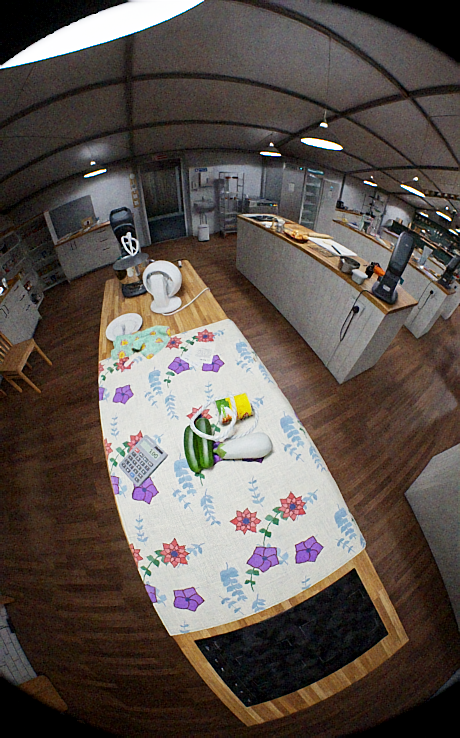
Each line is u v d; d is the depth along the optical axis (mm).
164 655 434
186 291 1105
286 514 487
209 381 753
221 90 907
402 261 876
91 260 3169
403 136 1095
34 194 1742
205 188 3384
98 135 1208
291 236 1718
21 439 1350
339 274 1376
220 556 414
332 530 444
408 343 2254
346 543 411
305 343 2150
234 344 858
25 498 1017
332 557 391
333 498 503
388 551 898
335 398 1755
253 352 855
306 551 413
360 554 382
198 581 363
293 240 1734
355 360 1558
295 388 1818
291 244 1736
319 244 1705
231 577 374
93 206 2727
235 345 855
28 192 1575
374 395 1767
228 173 3112
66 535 936
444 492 776
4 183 898
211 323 939
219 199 3567
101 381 742
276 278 2242
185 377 762
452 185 1774
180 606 305
